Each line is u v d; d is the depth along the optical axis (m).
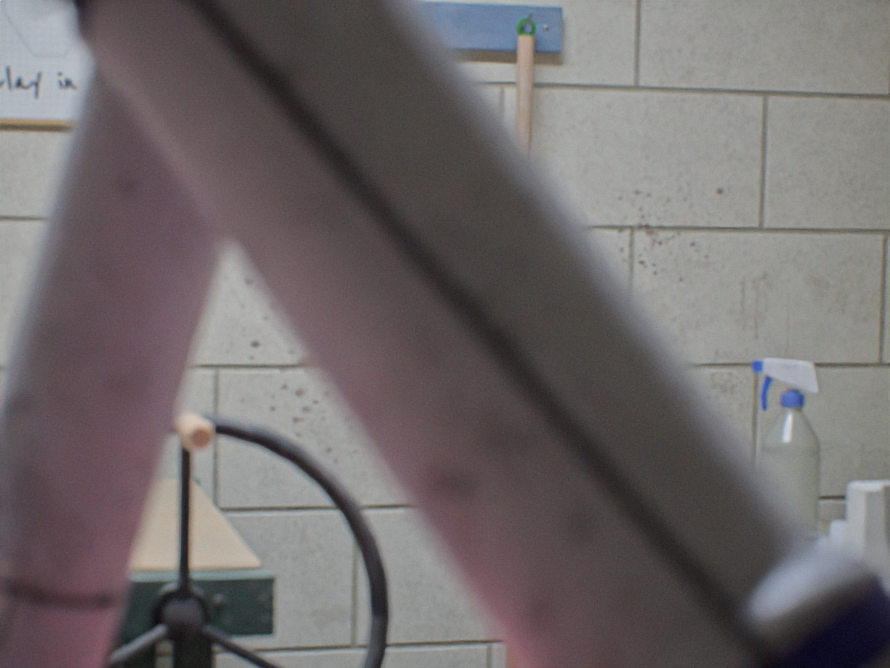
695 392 0.792
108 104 1.013
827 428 2.946
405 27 0.817
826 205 2.916
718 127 2.865
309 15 0.801
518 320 0.770
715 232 2.880
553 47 2.776
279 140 0.794
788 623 0.731
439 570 2.817
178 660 2.041
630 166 2.837
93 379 1.035
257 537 2.749
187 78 0.811
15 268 2.639
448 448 0.774
